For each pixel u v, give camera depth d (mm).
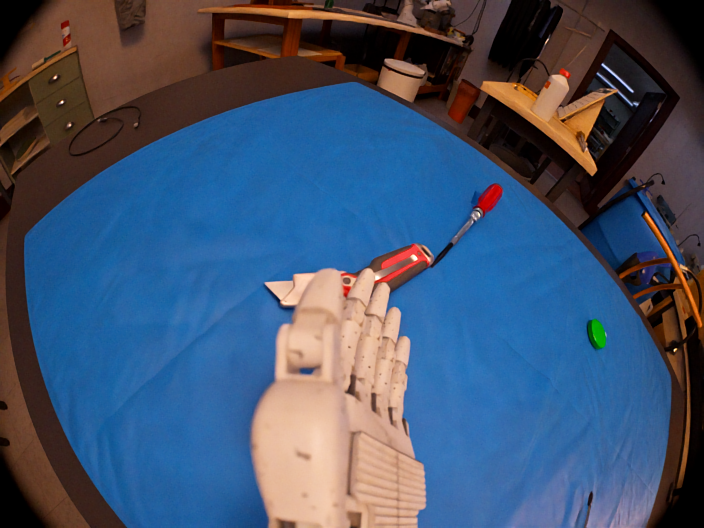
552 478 155
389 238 279
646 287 586
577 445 178
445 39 1733
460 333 235
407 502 80
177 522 95
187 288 201
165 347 169
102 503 74
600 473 152
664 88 769
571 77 1654
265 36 1410
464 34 1988
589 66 1403
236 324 196
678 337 507
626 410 210
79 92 773
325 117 406
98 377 135
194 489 117
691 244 1218
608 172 2017
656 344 320
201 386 162
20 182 192
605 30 948
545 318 270
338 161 339
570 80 1686
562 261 347
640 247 574
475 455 170
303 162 323
